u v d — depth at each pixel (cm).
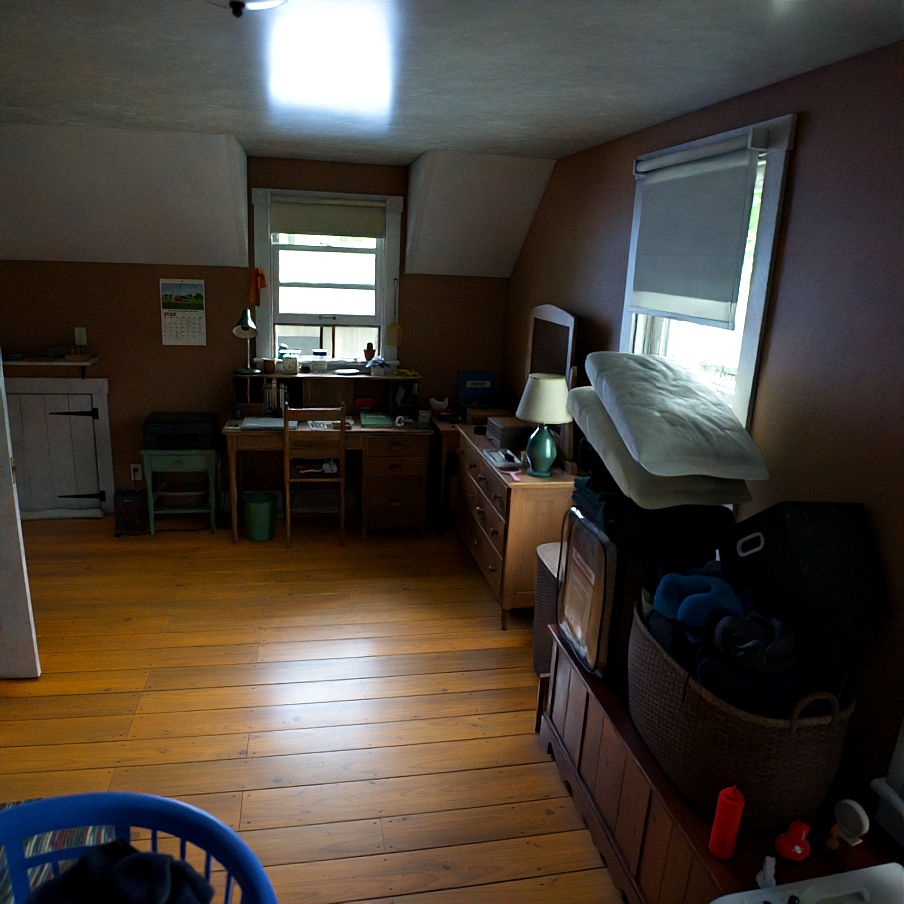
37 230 410.9
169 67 229.5
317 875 208.0
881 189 172.3
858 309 181.1
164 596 373.3
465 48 197.2
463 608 378.2
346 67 223.2
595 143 339.9
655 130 287.1
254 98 274.0
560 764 252.9
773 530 173.7
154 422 438.8
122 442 474.0
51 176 375.8
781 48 178.8
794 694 159.5
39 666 296.1
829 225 190.8
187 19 179.9
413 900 201.4
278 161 447.2
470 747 269.0
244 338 472.2
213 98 276.1
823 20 156.4
